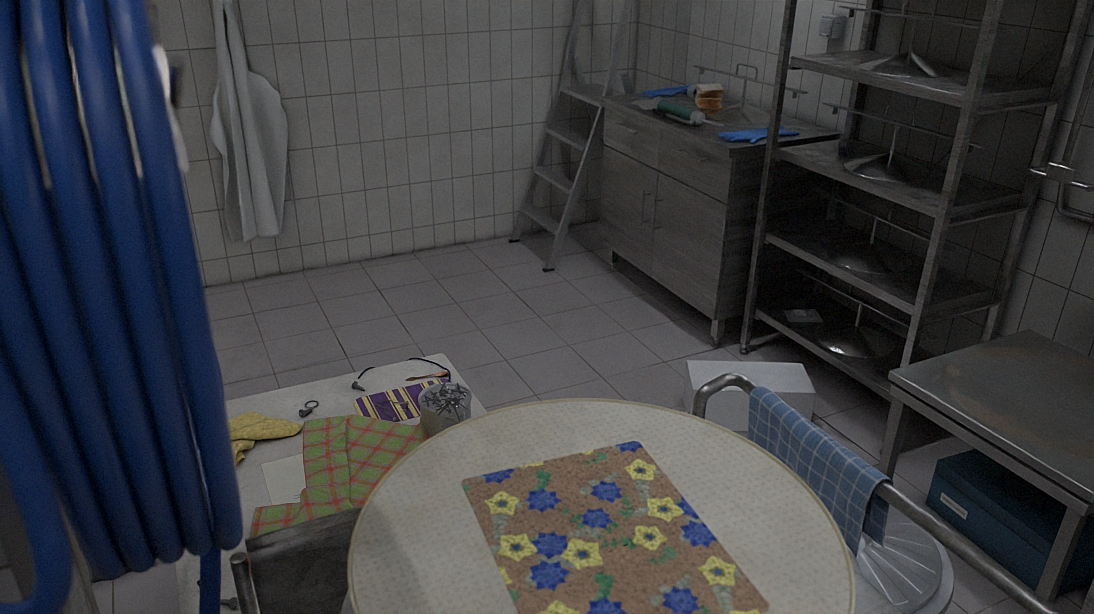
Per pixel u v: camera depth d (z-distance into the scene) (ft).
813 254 9.883
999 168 8.844
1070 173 7.465
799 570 3.092
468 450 3.757
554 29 14.051
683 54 13.601
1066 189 8.227
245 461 5.853
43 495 2.068
